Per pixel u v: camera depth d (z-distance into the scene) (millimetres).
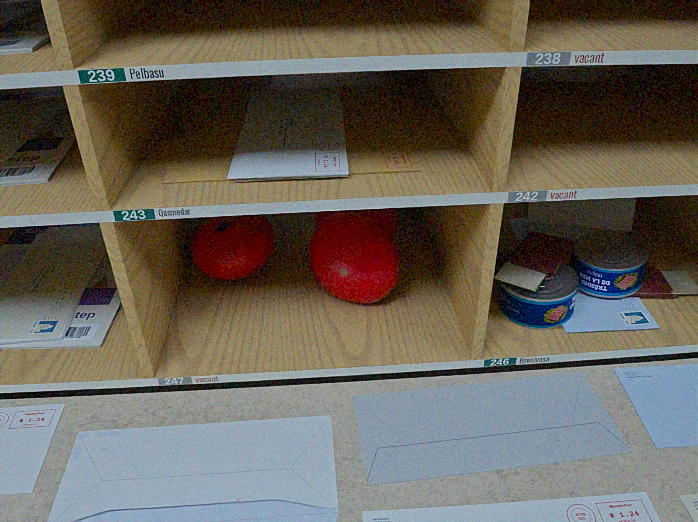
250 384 1132
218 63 431
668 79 763
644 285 692
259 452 535
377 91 726
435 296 699
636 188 511
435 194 503
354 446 545
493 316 666
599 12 559
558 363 1155
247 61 432
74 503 493
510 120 471
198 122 651
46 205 499
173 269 697
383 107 678
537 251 687
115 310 681
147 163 566
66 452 543
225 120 654
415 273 739
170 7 613
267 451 536
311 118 636
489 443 544
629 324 645
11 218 488
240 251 685
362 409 582
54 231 826
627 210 802
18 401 597
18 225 492
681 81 756
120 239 514
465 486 507
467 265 603
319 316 672
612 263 666
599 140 594
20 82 428
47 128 641
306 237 814
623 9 571
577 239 713
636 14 552
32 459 535
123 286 533
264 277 737
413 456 534
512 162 552
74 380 593
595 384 603
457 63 443
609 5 588
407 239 805
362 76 778
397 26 514
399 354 618
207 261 687
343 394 600
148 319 586
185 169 549
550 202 822
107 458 532
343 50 449
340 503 496
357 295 660
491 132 496
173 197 506
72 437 558
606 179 520
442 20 532
